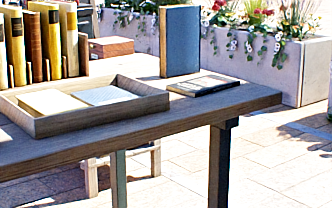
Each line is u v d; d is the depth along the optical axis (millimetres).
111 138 1090
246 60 4012
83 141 1065
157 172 2665
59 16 1488
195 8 1534
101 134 1103
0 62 1362
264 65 3878
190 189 2530
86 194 2459
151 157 2647
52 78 1477
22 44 1395
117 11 5267
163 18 1499
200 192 2499
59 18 1491
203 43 4358
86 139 1076
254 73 3973
